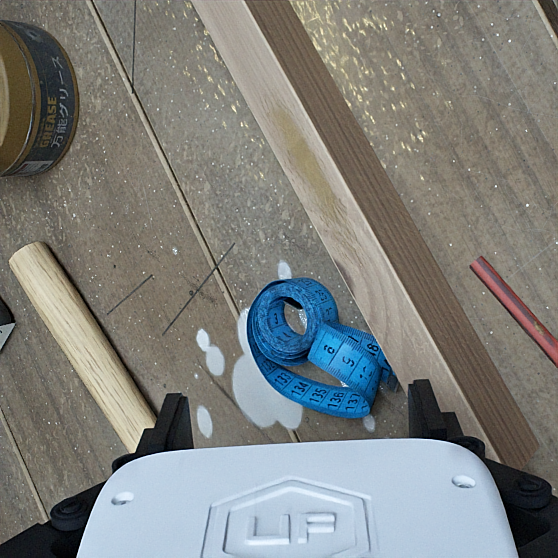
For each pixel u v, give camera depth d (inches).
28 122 16.92
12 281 19.99
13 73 16.45
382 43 14.22
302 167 13.34
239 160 16.09
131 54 17.07
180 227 17.10
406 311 12.81
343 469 8.09
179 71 16.51
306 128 13.23
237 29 13.62
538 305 13.51
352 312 15.30
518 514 8.92
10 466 21.04
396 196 14.32
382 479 7.88
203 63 16.18
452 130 13.82
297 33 14.52
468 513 7.34
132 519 7.61
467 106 13.62
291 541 7.08
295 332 15.96
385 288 12.93
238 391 16.95
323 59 14.84
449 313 13.62
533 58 12.97
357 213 12.99
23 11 18.47
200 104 16.36
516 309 13.44
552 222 13.20
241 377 16.86
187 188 16.84
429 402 10.45
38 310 18.33
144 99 17.07
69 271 18.94
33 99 16.85
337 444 8.59
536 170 13.21
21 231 19.56
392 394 15.13
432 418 10.03
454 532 7.06
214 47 16.00
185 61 16.40
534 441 13.70
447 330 13.24
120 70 17.34
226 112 16.08
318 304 14.91
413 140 14.19
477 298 14.03
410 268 13.32
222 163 16.30
